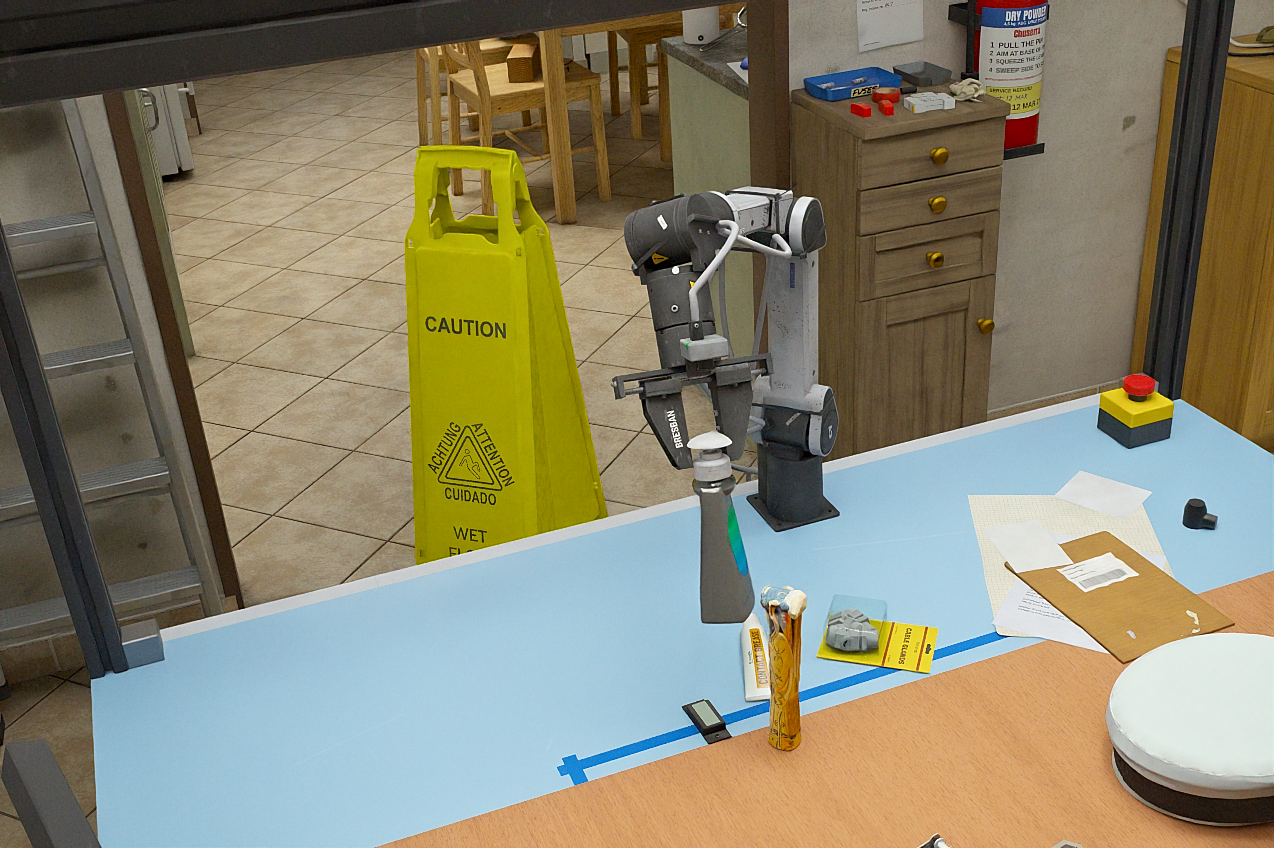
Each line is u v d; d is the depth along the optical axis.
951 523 1.721
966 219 2.721
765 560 1.674
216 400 3.854
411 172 5.560
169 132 5.538
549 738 1.417
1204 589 1.571
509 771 1.377
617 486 3.316
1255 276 2.966
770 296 1.620
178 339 2.601
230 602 2.872
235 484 3.435
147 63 0.435
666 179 5.294
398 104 6.480
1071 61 3.017
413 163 5.664
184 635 1.616
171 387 2.643
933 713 1.413
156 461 2.561
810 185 2.811
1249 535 1.660
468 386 2.635
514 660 1.533
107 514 2.708
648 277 1.309
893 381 2.839
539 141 5.828
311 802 1.356
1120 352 3.427
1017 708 1.412
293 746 1.429
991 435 1.908
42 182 2.408
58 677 2.794
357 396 3.823
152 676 1.546
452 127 5.151
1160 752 1.245
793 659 1.328
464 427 2.665
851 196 2.649
